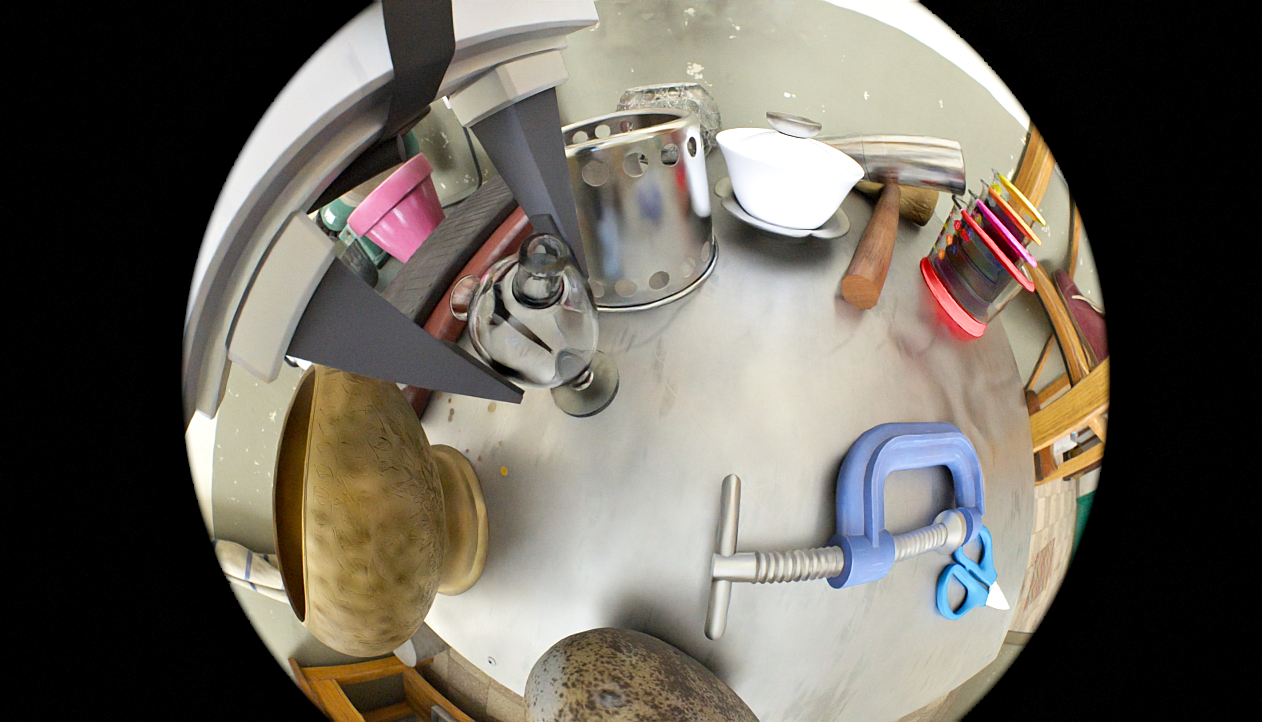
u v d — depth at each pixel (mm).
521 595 85
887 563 51
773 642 63
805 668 52
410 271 172
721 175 212
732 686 55
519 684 60
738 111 211
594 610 81
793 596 71
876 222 119
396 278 177
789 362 116
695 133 82
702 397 115
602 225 100
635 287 151
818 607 66
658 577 85
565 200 66
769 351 120
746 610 73
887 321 116
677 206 101
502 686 481
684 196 99
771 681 52
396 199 169
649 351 130
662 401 118
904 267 133
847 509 71
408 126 81
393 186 155
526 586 87
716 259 149
